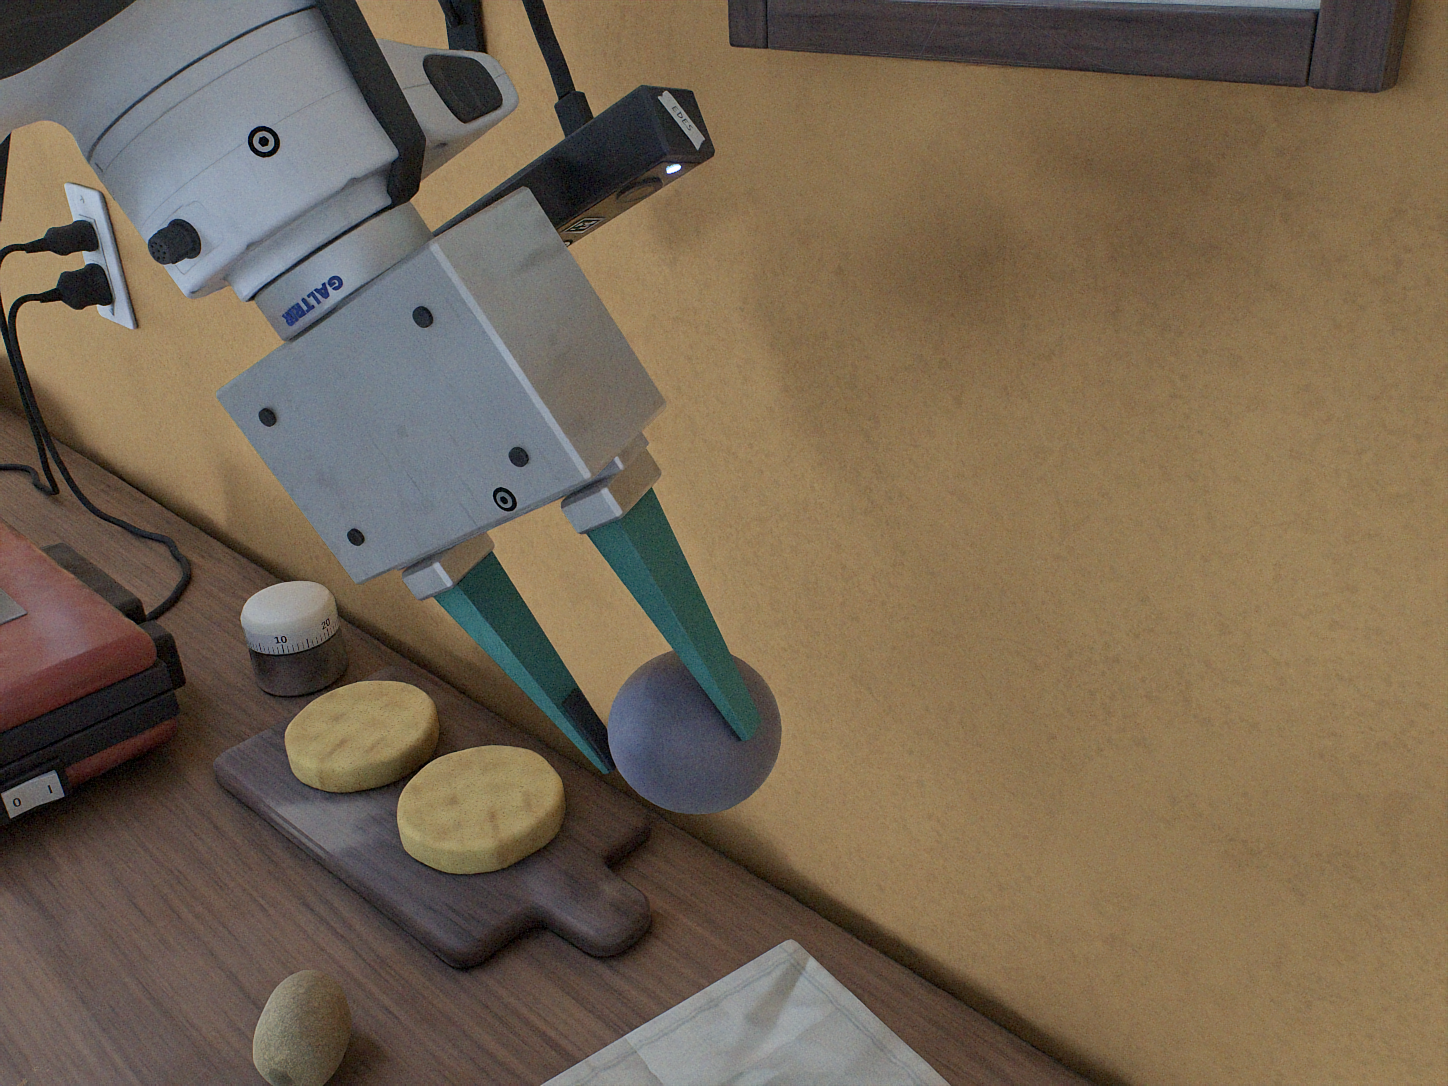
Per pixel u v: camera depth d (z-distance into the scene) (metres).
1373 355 0.378
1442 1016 0.442
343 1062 0.583
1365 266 0.371
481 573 0.442
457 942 0.626
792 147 0.505
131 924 0.668
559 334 0.369
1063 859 0.543
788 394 0.557
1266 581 0.430
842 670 0.598
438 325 0.355
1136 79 0.398
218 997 0.621
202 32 0.335
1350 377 0.386
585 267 0.623
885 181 0.480
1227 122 0.384
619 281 0.609
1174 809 0.492
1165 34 0.369
